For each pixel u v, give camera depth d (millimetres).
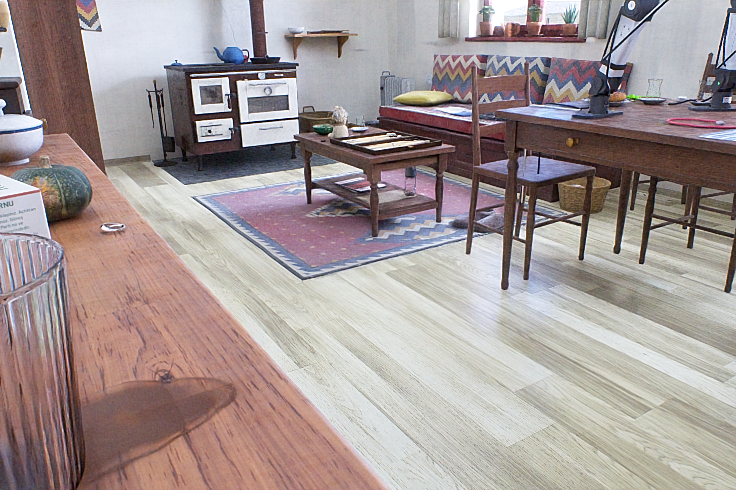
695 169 1689
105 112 4831
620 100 2303
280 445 251
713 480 1434
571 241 3048
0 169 778
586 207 2702
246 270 2741
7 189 391
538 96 4370
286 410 274
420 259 2840
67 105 2636
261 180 4398
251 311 2338
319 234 3187
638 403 1731
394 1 5840
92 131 2720
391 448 1561
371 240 3091
